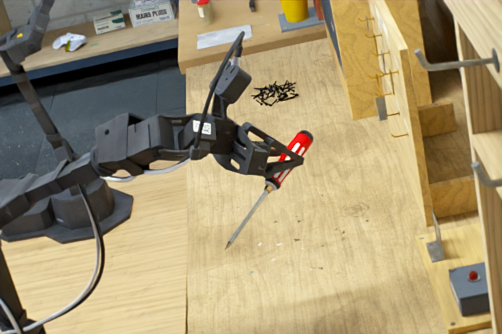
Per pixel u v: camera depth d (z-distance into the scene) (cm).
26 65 491.4
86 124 463.2
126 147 143.0
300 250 177.2
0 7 521.3
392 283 163.9
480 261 161.9
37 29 213.0
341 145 205.9
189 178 207.3
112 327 199.5
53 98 497.2
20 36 217.0
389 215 180.7
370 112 213.0
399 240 173.6
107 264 219.4
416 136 167.1
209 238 186.6
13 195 153.0
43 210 234.2
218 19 280.4
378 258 170.5
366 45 206.2
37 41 213.7
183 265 213.0
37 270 223.1
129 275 214.0
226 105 143.9
